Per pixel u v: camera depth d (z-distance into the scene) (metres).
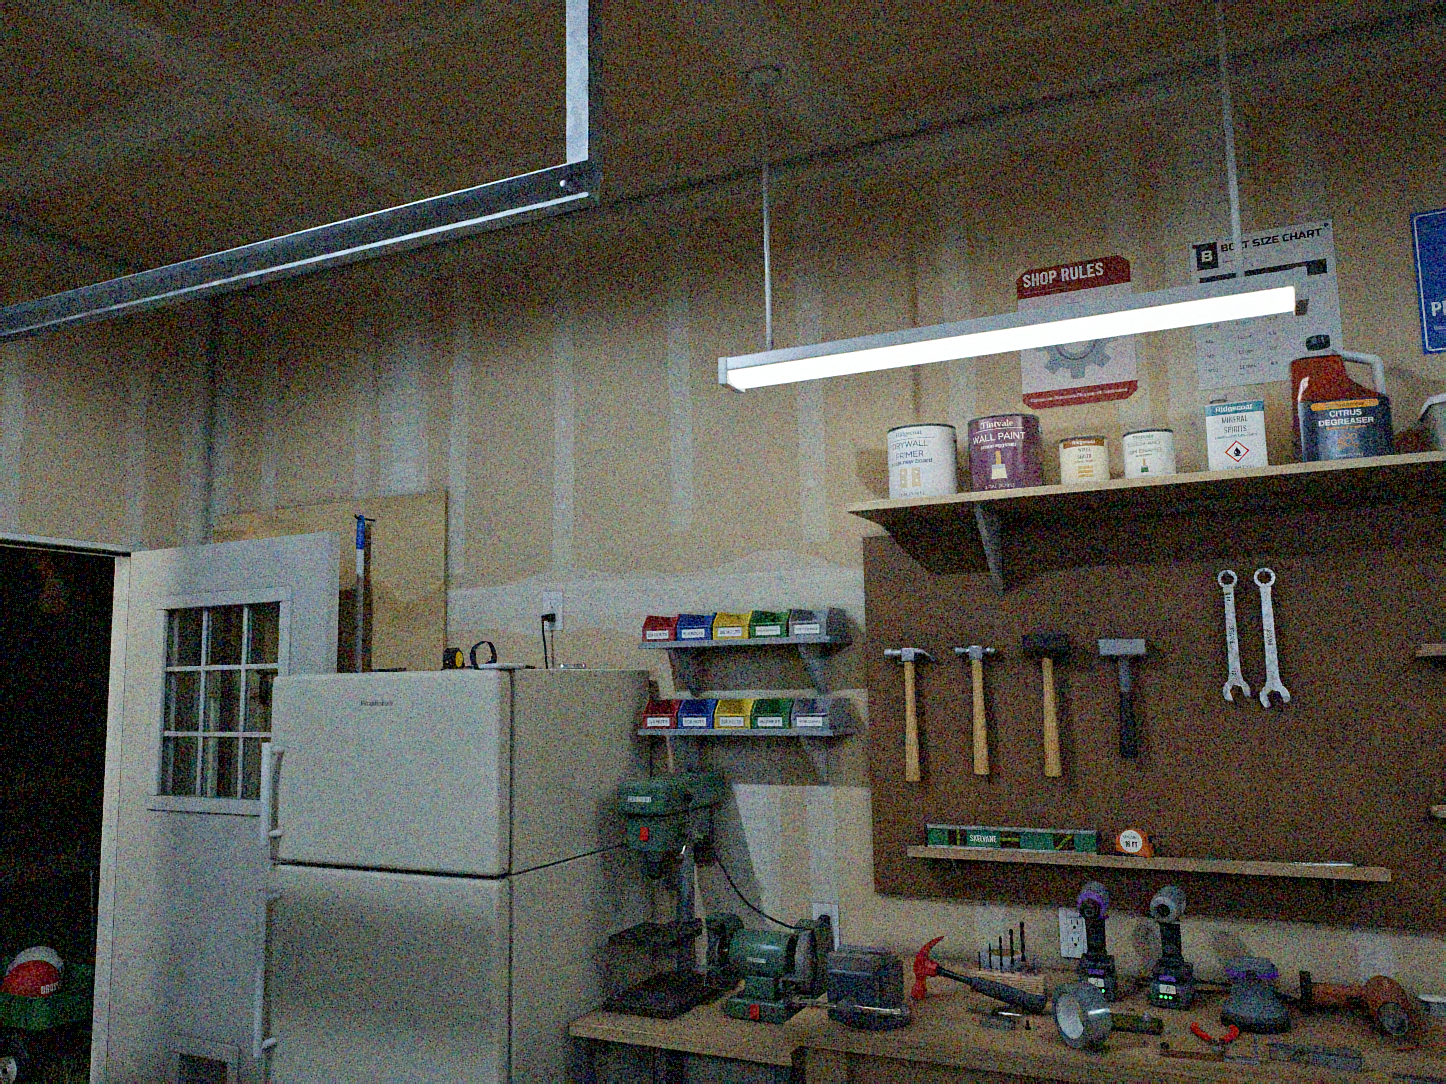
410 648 3.530
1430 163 2.452
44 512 3.473
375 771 2.618
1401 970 2.323
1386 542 2.395
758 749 2.999
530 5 2.397
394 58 2.589
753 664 3.031
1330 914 2.369
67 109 2.789
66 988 4.874
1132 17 2.481
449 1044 2.449
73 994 4.452
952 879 2.719
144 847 3.546
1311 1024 2.163
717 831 3.027
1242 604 2.504
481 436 3.517
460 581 3.494
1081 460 2.523
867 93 2.783
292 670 3.318
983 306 2.856
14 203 3.319
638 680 3.063
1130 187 2.727
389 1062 2.514
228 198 3.311
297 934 2.670
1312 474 2.271
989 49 2.597
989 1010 2.291
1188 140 2.680
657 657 3.162
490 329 3.546
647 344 3.285
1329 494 2.471
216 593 3.497
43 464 3.481
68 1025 4.514
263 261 1.807
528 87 2.726
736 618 3.043
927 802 2.765
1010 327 2.316
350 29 2.472
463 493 3.525
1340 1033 2.106
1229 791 2.477
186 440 3.960
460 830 2.495
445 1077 2.445
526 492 3.419
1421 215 2.448
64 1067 4.458
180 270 1.884
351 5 2.385
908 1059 2.114
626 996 2.710
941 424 2.673
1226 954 2.466
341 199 3.332
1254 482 2.355
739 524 3.093
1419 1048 2.015
